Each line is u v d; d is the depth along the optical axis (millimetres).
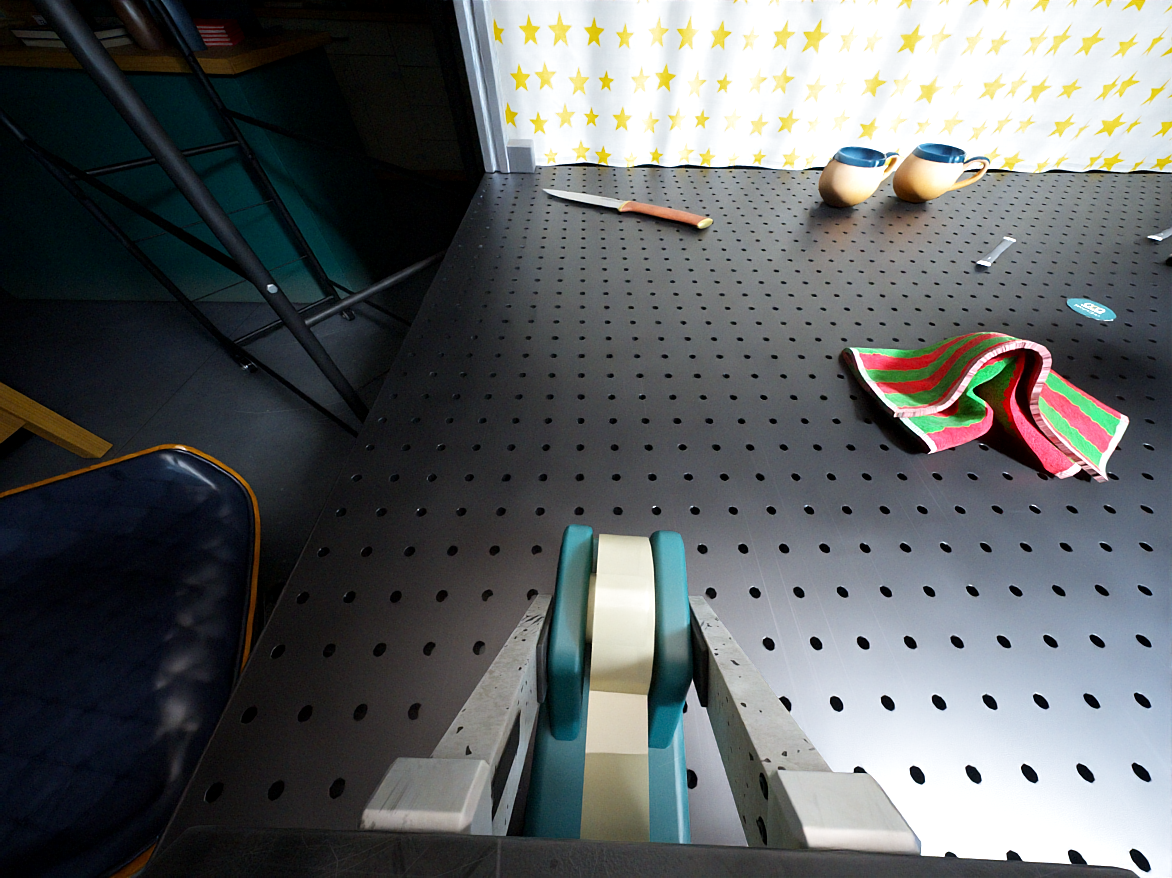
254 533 599
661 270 416
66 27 371
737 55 527
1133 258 454
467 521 226
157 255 1731
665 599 126
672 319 359
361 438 263
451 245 442
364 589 201
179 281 1833
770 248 454
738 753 84
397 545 216
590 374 309
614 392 297
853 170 489
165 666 447
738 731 84
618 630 112
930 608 201
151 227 1633
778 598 202
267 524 1184
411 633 188
